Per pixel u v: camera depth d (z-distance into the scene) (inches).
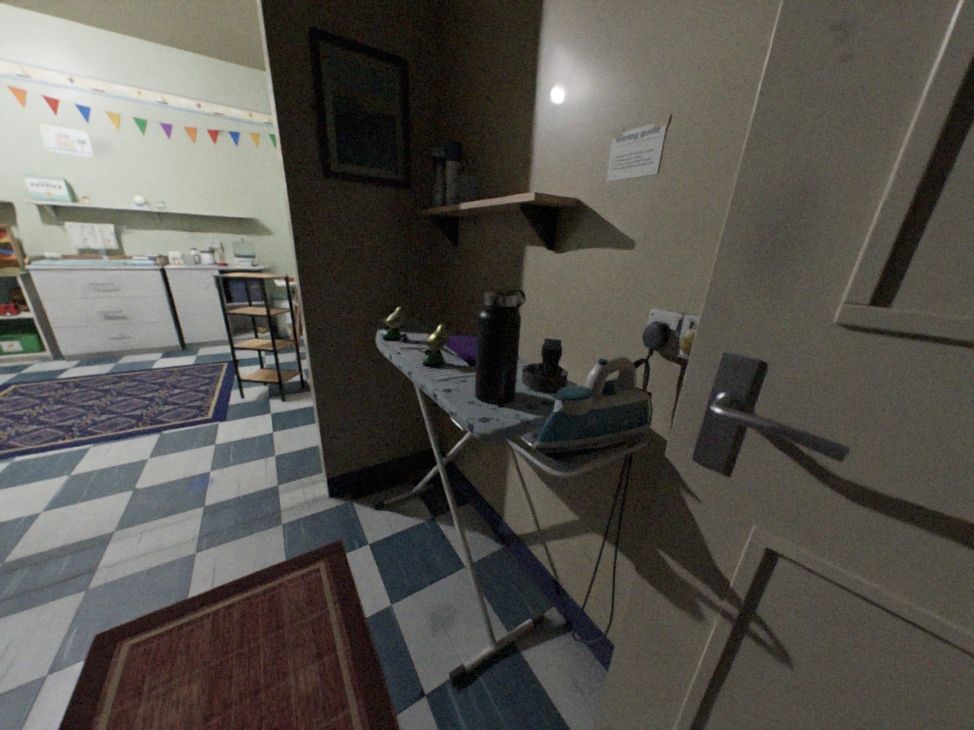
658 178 27.76
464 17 46.20
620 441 24.54
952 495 13.21
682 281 27.37
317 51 45.11
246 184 154.19
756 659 19.70
